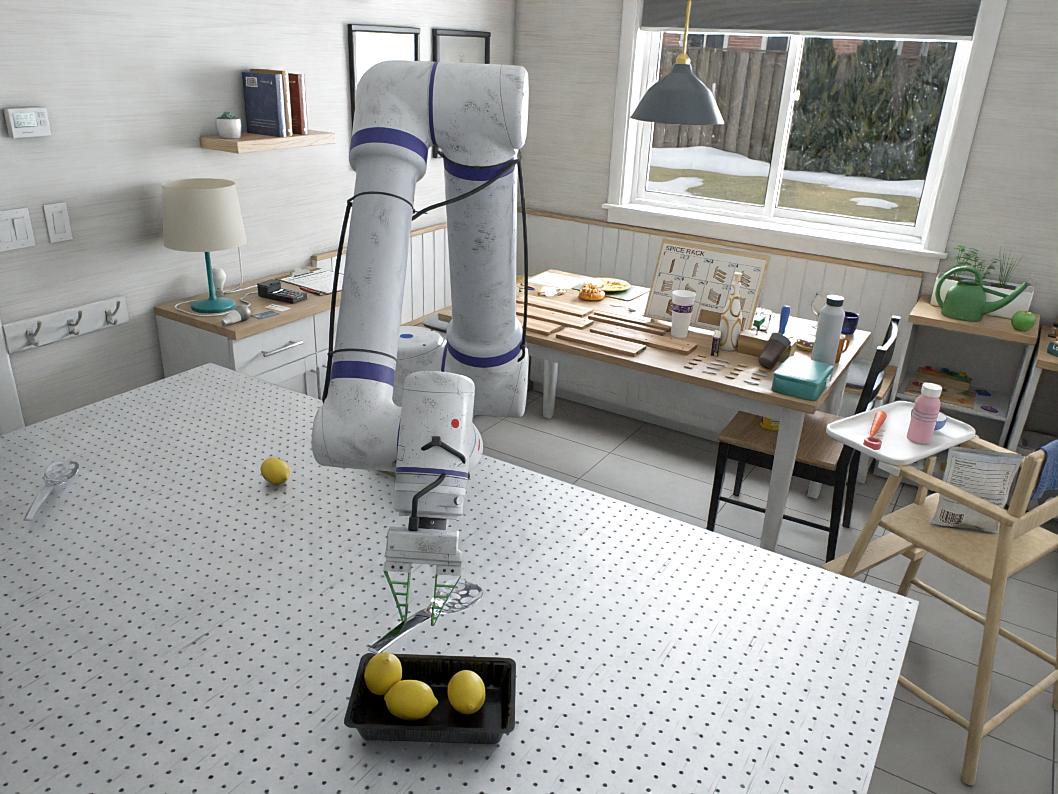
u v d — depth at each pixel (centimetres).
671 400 399.5
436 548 102.8
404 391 111.9
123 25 253.3
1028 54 314.6
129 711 113.8
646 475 363.8
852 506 326.0
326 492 170.1
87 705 114.5
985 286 333.4
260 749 108.6
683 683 122.9
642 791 104.8
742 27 368.8
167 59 268.3
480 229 144.4
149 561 145.8
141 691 117.3
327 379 127.4
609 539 158.0
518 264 471.4
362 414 121.6
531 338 306.0
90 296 265.7
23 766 104.7
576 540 157.2
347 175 350.8
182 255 291.2
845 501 326.1
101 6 246.3
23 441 185.6
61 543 149.8
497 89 129.1
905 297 364.5
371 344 123.8
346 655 125.7
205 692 117.6
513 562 149.8
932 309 341.1
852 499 324.4
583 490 175.0
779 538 320.8
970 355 358.1
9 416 251.5
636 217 423.1
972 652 263.4
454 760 108.2
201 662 123.1
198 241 265.9
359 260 126.4
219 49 283.7
